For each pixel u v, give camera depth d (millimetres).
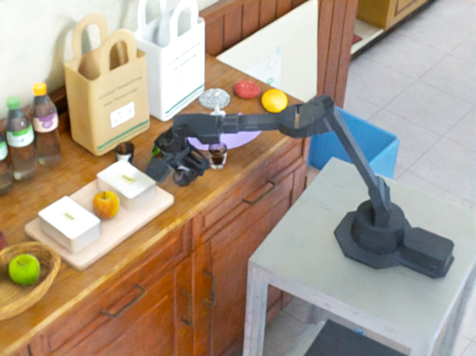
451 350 2499
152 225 2019
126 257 1934
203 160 2024
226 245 2352
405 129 3871
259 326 2190
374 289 1988
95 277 1882
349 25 3479
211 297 2421
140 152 2233
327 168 2330
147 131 2305
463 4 4826
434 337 1886
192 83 2388
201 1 2626
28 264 1813
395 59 4337
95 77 2225
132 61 2138
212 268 2342
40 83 2051
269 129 1909
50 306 1812
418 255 2023
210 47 2744
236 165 2207
